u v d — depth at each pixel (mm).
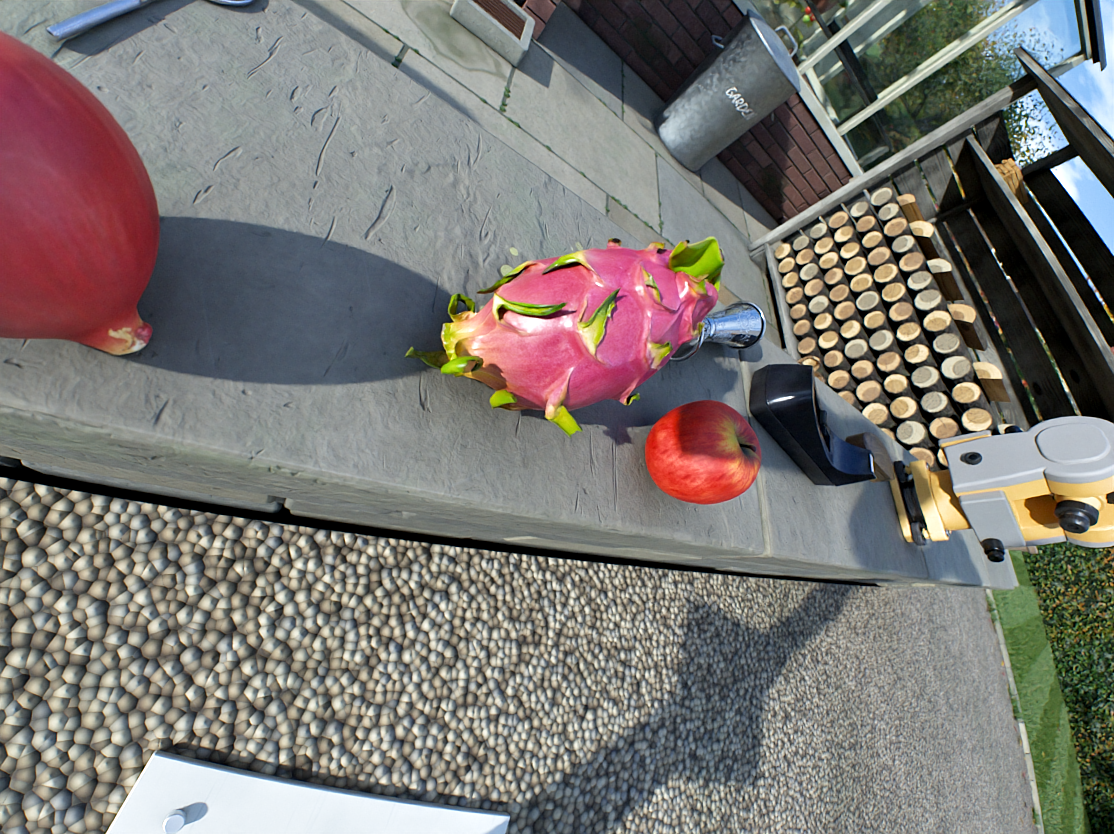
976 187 1710
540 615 660
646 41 1883
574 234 281
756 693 940
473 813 495
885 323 1577
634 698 721
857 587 1508
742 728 873
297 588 472
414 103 225
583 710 652
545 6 1368
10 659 311
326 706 452
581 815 591
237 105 160
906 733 1428
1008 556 1481
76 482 416
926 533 545
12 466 364
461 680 553
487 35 1228
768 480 347
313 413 145
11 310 78
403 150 209
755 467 220
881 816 1144
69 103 74
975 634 2657
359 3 963
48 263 77
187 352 126
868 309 1631
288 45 184
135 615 377
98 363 111
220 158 150
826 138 2236
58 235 77
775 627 1073
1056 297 1308
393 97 216
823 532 388
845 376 1632
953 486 502
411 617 541
